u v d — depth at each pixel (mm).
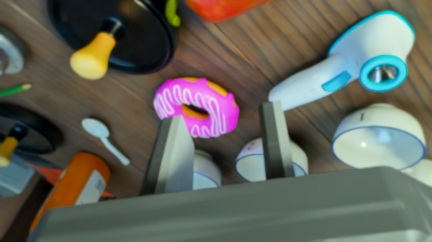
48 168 1451
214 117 490
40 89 585
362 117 422
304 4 364
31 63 534
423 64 393
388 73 340
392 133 476
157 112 569
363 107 465
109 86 540
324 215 95
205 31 418
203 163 600
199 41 432
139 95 543
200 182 672
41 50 506
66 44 486
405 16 352
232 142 594
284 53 420
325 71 375
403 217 91
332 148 457
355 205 96
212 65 460
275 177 122
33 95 603
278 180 106
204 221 100
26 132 672
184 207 105
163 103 489
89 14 406
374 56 325
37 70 545
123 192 867
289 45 409
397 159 472
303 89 393
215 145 612
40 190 2087
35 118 640
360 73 335
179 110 512
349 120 434
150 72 456
